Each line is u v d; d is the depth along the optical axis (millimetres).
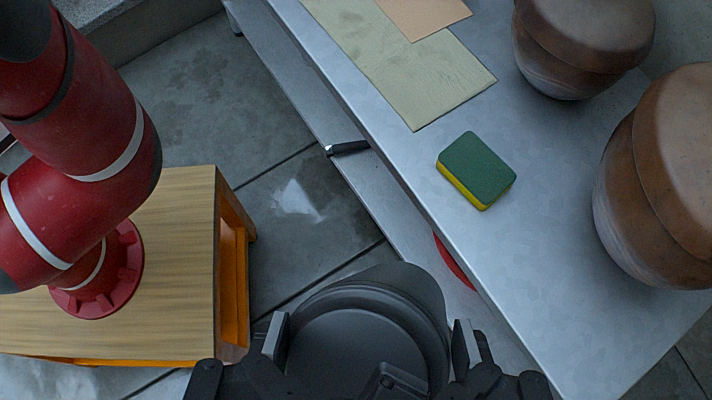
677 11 701
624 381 614
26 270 494
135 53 1452
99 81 344
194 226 874
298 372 241
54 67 266
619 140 550
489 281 663
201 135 1379
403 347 231
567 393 610
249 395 201
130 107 427
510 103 758
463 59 782
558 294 657
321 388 238
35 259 494
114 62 1424
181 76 1448
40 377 1128
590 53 586
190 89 1432
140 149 482
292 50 1289
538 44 643
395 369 230
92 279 756
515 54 715
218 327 850
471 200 693
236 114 1403
